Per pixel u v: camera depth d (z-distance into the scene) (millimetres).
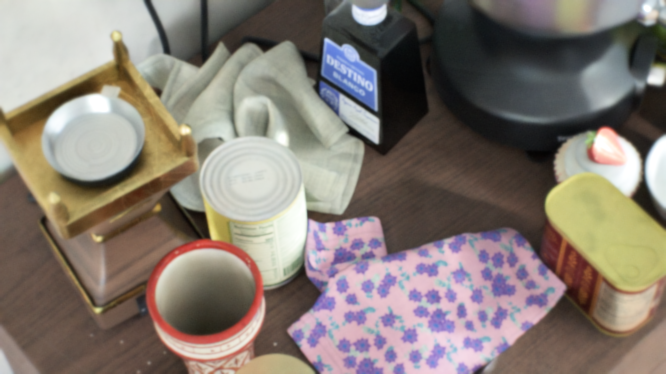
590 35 1077
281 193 1016
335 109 1149
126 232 1030
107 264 1035
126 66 998
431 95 1184
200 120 1119
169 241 1054
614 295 1004
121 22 1149
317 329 1058
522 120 1107
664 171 1117
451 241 1067
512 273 1082
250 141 1042
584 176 1039
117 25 1148
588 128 1117
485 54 1119
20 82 1111
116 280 1044
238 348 960
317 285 1080
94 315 1057
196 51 1248
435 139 1159
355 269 1056
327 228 1102
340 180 1121
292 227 1033
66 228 932
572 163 1081
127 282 1048
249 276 973
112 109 988
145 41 1188
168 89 1152
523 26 999
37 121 995
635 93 1125
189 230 1073
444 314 1042
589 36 1080
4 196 1143
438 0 1242
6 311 1084
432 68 1169
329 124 1131
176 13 1192
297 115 1170
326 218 1121
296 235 1048
